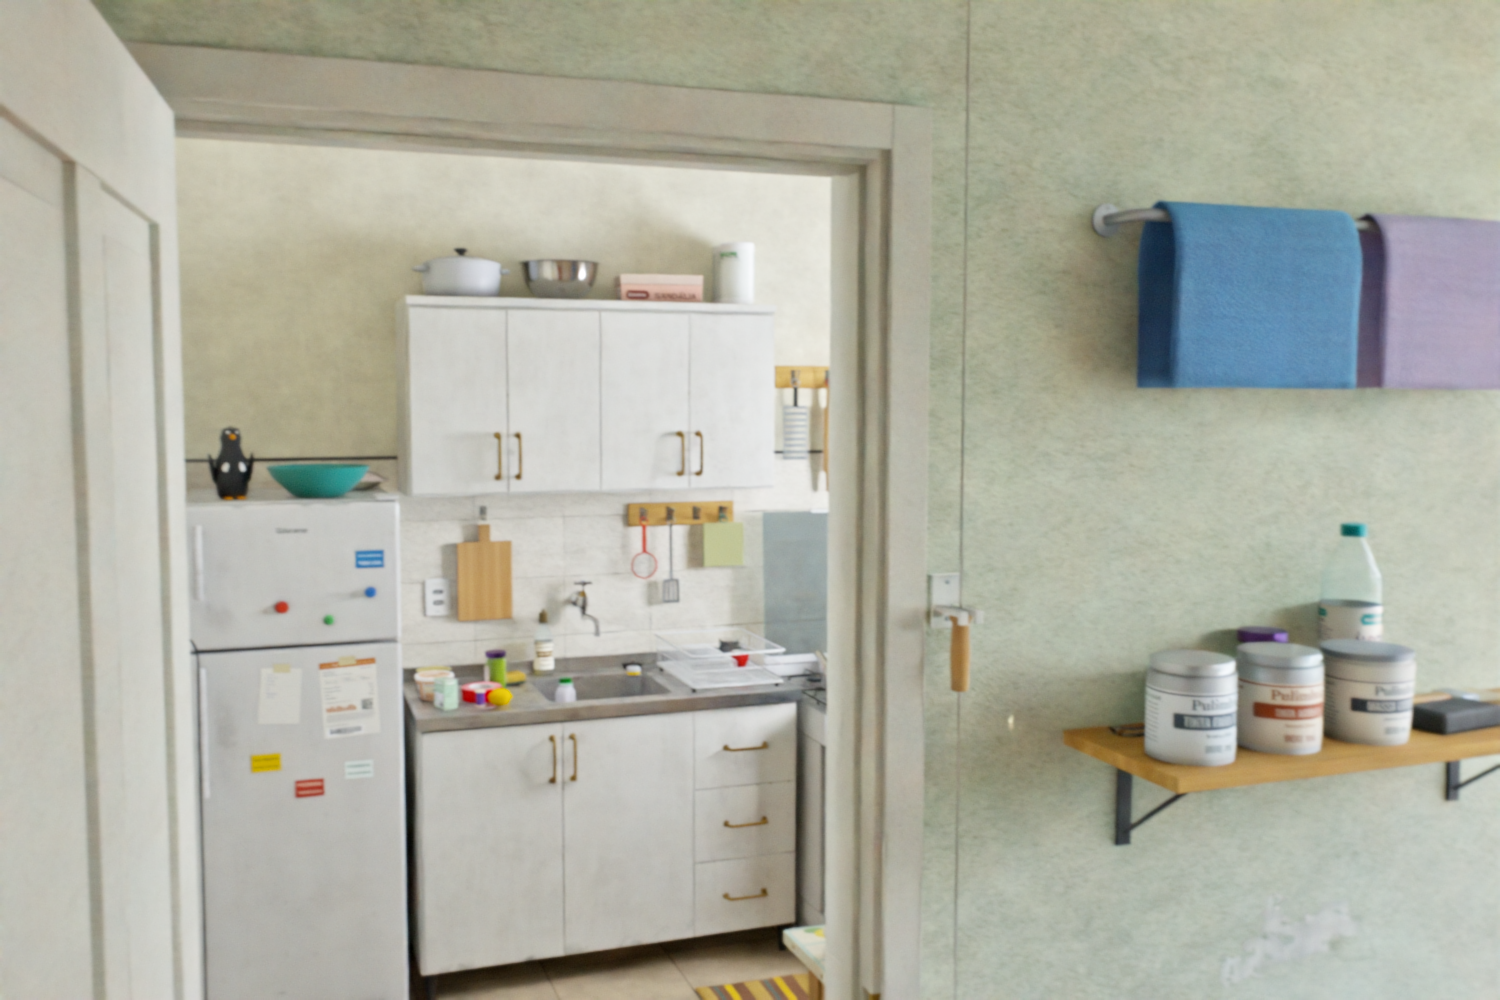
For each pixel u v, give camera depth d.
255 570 3.523
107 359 1.034
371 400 4.209
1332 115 1.869
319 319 4.139
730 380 4.280
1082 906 1.824
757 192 4.593
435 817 3.871
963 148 1.678
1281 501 1.888
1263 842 1.922
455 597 4.344
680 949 4.339
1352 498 1.931
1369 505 1.943
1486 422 2.008
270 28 1.395
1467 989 2.081
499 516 4.374
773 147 1.592
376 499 3.626
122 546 1.070
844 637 1.775
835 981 1.832
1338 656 1.727
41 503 0.820
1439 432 1.978
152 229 1.251
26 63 0.785
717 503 4.610
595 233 4.413
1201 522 1.844
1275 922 1.939
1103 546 1.792
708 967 4.203
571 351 4.098
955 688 1.678
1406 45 1.904
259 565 3.525
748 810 4.205
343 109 1.415
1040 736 1.781
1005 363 1.721
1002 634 1.749
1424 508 1.979
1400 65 1.903
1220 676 1.614
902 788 1.703
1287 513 1.893
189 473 4.045
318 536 3.571
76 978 0.887
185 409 4.028
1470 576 2.020
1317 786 1.949
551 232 4.363
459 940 3.922
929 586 1.707
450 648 4.351
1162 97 1.772
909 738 1.701
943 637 1.720
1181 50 1.776
